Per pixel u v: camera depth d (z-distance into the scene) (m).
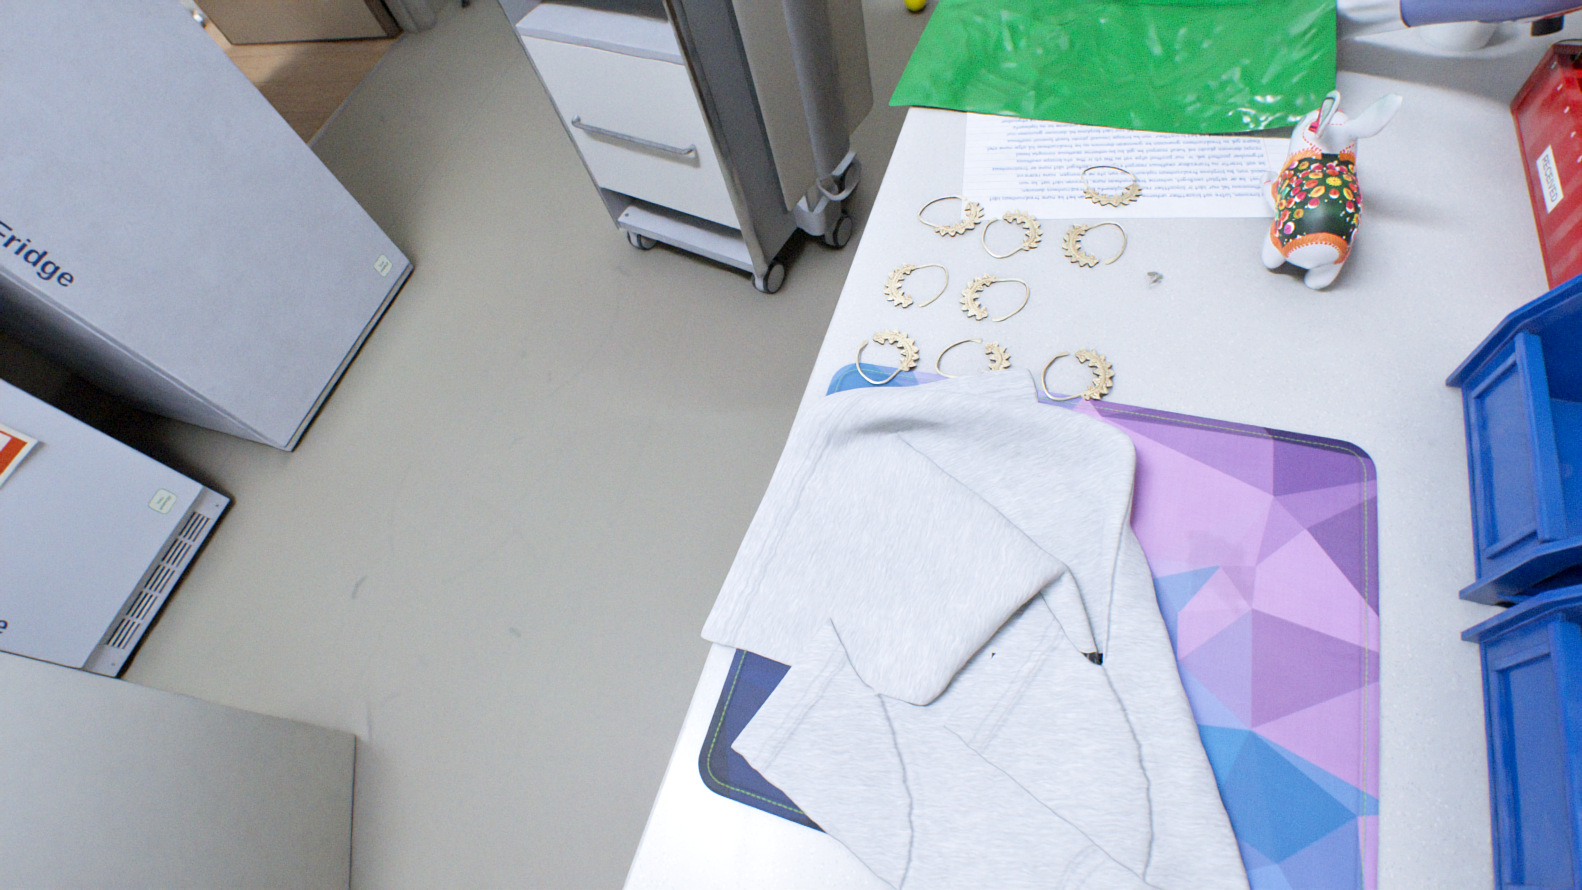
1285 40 0.481
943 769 0.340
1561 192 0.397
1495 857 0.280
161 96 1.314
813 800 0.345
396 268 1.900
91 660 1.452
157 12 1.278
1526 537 0.301
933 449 0.420
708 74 1.192
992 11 0.596
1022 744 0.335
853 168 1.728
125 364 1.485
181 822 0.962
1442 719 0.311
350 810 1.271
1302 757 0.314
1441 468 0.362
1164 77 0.529
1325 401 0.392
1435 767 0.303
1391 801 0.301
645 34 1.191
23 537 1.298
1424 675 0.321
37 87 1.142
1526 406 0.315
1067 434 0.392
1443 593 0.335
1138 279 0.455
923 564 0.387
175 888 0.924
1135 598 0.346
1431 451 0.368
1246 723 0.325
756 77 1.142
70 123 1.194
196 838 0.976
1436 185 0.445
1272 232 0.419
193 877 0.953
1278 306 0.426
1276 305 0.427
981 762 0.338
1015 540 0.369
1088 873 0.303
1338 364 0.401
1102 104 0.530
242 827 1.051
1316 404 0.393
